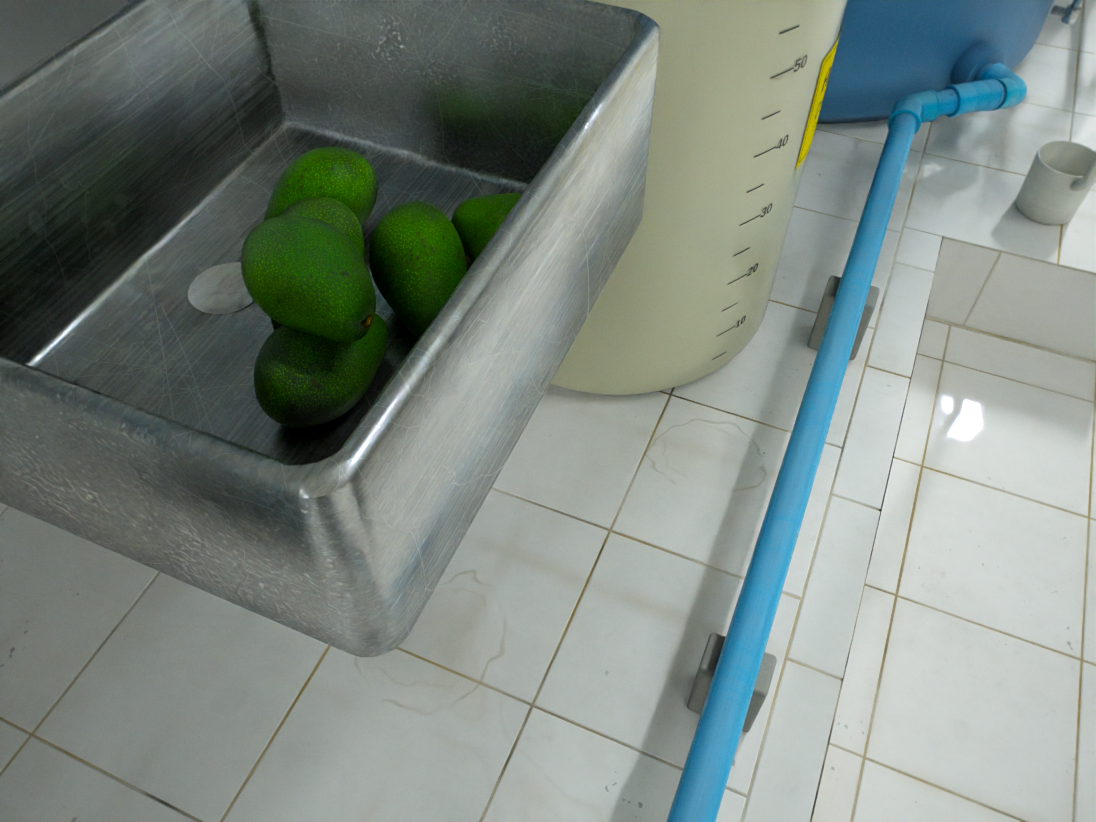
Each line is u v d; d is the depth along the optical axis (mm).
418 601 405
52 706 831
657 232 853
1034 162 1230
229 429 487
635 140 513
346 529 319
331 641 399
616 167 493
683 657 855
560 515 958
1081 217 1267
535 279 420
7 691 840
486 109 585
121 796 779
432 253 500
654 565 919
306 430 486
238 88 611
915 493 1153
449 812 768
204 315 543
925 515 1130
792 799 772
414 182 626
